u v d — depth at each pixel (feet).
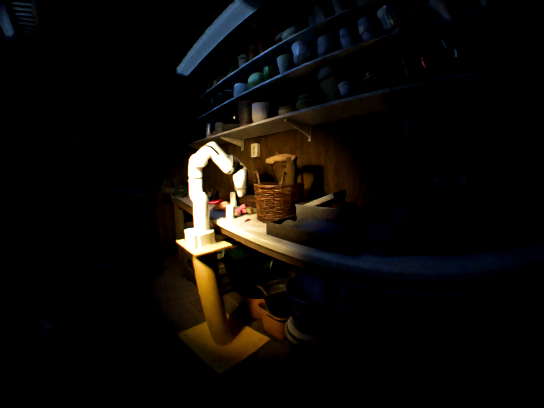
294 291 2.366
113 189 3.989
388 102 2.383
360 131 3.382
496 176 1.050
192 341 1.758
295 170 3.059
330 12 3.083
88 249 3.181
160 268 4.318
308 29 3.331
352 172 3.382
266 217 2.772
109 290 2.220
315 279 2.568
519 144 1.247
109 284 2.464
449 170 2.171
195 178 2.927
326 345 1.193
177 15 4.027
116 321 1.320
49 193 2.448
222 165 2.915
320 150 3.939
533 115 1.004
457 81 1.596
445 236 1.033
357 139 3.405
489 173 1.644
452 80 1.606
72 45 3.122
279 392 0.766
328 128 3.876
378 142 3.114
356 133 3.434
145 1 3.181
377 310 1.143
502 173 0.974
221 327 2.018
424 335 0.713
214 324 1.991
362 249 1.562
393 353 0.727
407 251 1.294
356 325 1.242
